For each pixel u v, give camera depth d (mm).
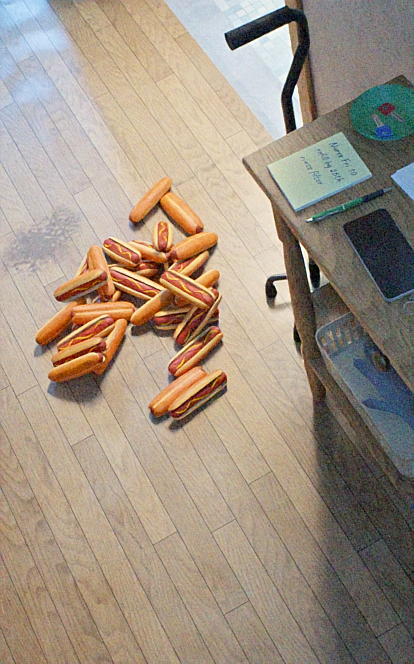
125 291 2595
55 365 2524
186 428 2408
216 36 3019
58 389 2519
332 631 2122
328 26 2074
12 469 2432
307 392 2402
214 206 2716
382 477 2268
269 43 2975
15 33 3177
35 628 2231
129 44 3069
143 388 2480
